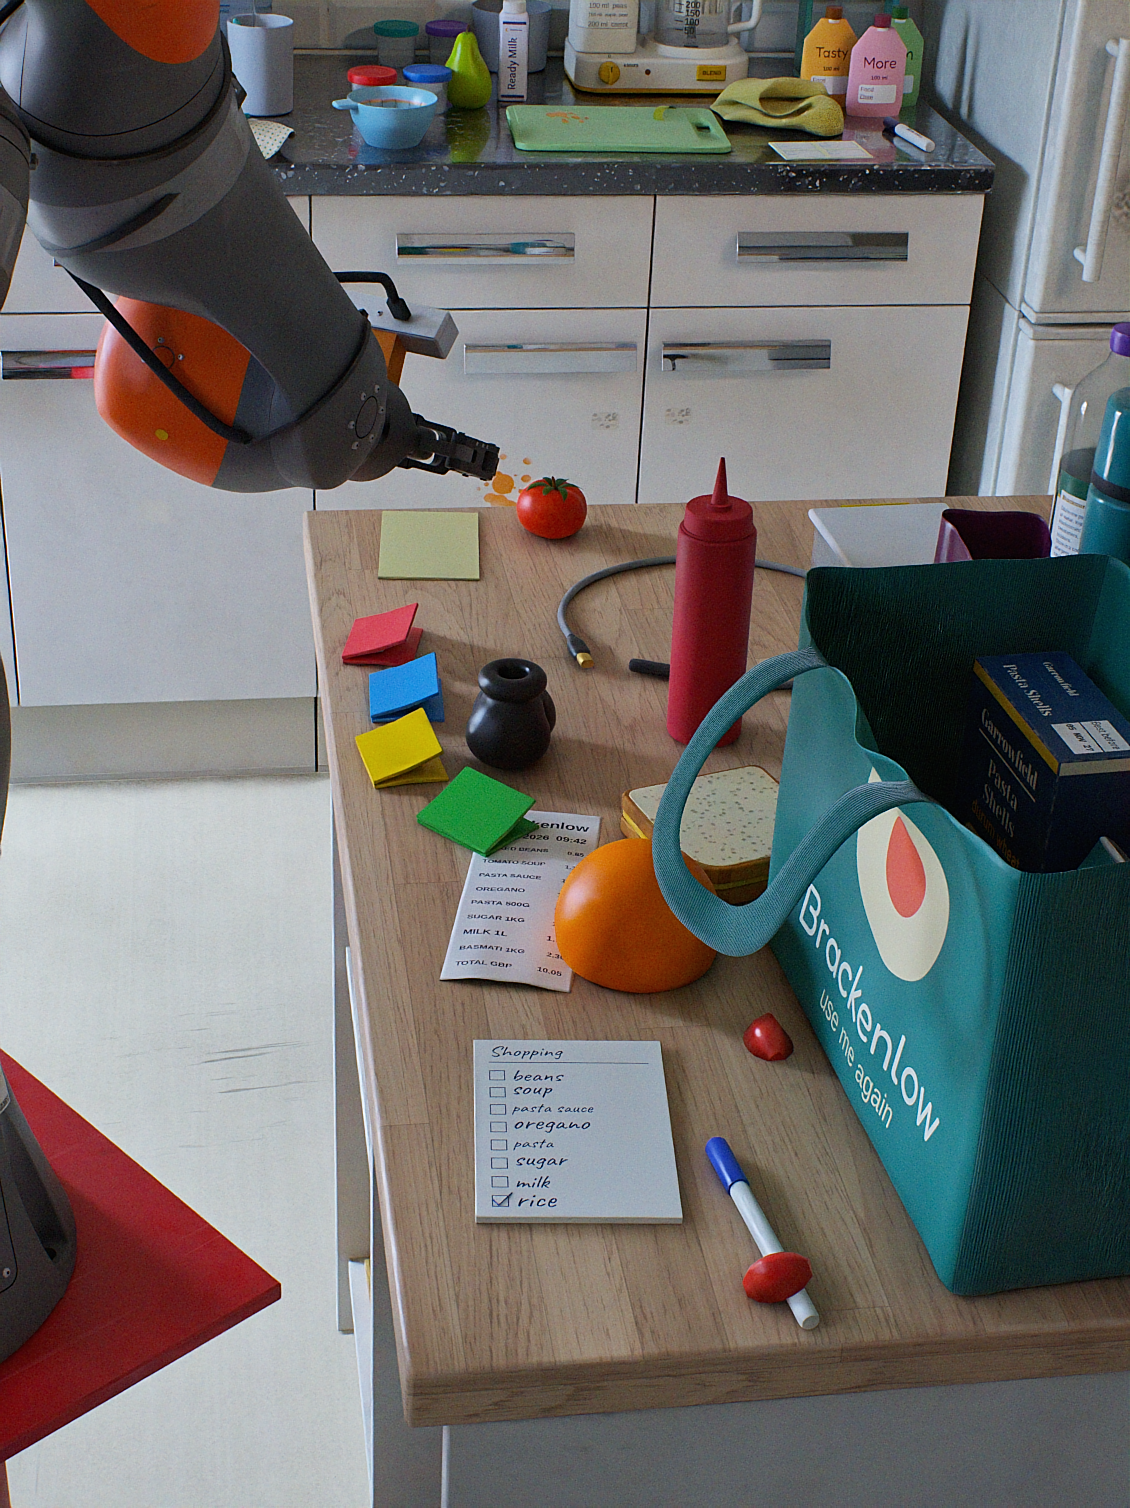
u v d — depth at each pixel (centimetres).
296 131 296.2
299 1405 226.6
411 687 161.8
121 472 301.2
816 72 315.8
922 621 130.0
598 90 318.8
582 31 318.0
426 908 140.5
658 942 131.8
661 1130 122.0
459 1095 124.7
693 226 295.8
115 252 124.2
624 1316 110.4
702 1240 115.3
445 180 286.1
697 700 157.3
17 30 118.0
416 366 299.8
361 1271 229.1
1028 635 132.8
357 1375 230.4
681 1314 110.7
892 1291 112.7
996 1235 110.0
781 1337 109.6
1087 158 288.4
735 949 112.7
